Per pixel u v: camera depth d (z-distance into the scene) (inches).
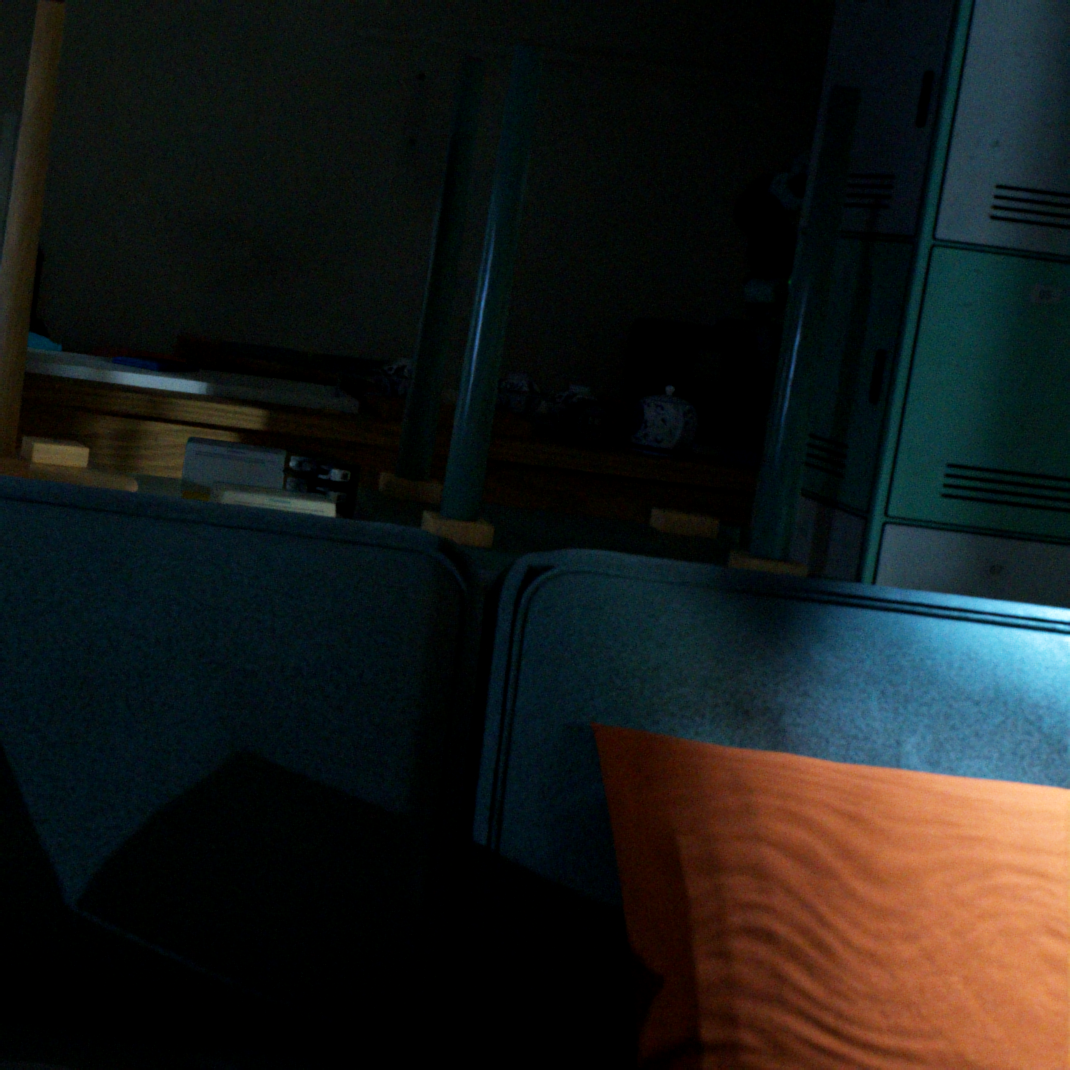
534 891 73.30
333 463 93.31
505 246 87.63
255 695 73.27
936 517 107.46
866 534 107.93
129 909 72.79
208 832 72.96
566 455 143.92
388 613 73.68
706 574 74.65
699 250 172.34
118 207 172.70
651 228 172.21
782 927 65.39
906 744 73.21
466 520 88.80
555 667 73.72
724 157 171.51
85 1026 74.82
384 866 73.13
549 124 171.45
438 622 74.10
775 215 142.56
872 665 73.44
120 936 72.80
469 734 74.62
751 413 163.24
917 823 68.14
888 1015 63.63
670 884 67.35
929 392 106.72
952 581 107.87
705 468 143.86
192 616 73.27
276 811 73.16
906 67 109.23
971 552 107.73
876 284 109.69
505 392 155.72
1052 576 108.01
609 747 71.61
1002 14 104.70
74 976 73.23
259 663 73.30
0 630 73.27
